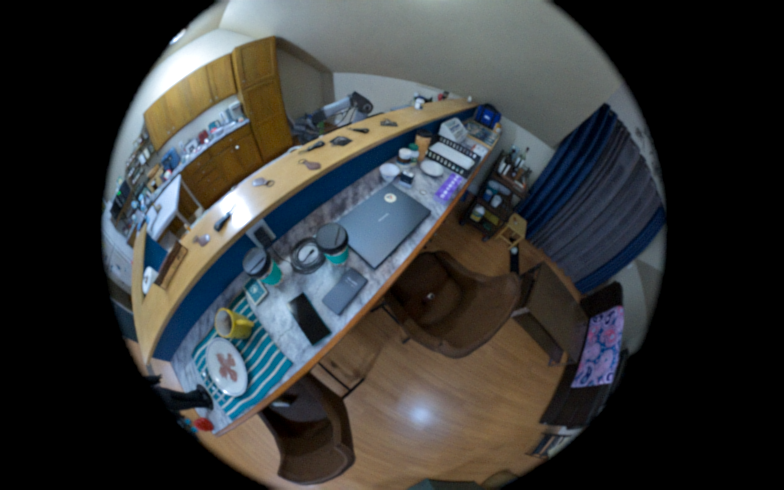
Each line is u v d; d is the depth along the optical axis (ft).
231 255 1.321
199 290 1.040
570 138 2.719
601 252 3.202
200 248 1.023
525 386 2.875
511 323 4.351
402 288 2.656
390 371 3.624
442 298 2.586
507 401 2.688
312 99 9.074
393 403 3.058
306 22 2.538
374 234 1.891
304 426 1.191
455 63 3.259
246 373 0.929
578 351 2.126
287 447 0.668
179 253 0.862
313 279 1.617
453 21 1.609
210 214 1.244
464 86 4.238
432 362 3.787
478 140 3.671
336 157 1.785
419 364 3.757
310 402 1.492
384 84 6.605
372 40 3.504
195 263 0.934
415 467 1.420
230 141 5.286
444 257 2.887
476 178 7.076
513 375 3.254
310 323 1.344
